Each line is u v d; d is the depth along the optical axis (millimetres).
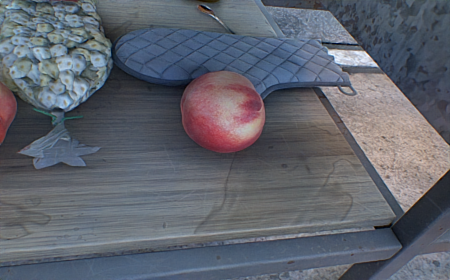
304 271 596
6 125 374
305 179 446
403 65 438
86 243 344
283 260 388
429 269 638
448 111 386
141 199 387
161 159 429
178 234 367
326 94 944
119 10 641
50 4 518
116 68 530
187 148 447
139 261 360
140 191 394
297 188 434
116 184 395
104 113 464
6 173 381
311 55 593
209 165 435
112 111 469
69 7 523
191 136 425
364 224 428
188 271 362
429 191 392
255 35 662
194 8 692
